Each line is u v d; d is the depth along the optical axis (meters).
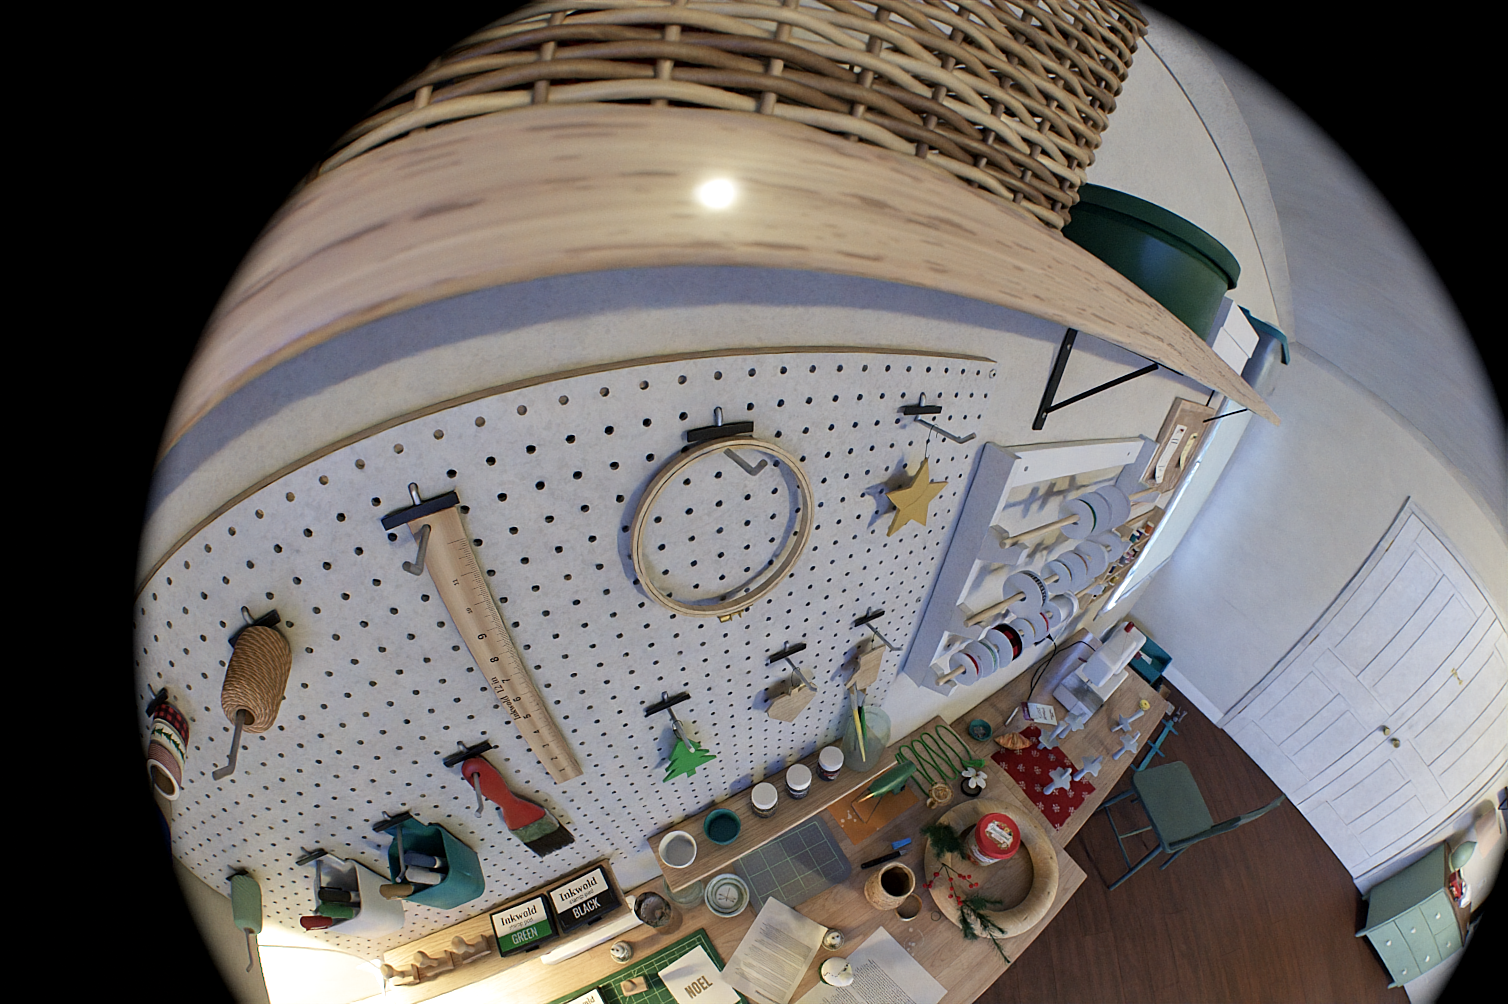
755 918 0.824
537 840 0.422
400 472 0.170
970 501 0.581
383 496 0.170
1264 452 1.803
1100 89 0.062
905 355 0.333
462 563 0.222
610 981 0.673
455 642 0.256
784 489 0.362
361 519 0.166
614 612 0.344
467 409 0.177
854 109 0.059
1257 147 0.246
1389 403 1.003
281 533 0.130
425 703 0.264
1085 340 0.493
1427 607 1.139
